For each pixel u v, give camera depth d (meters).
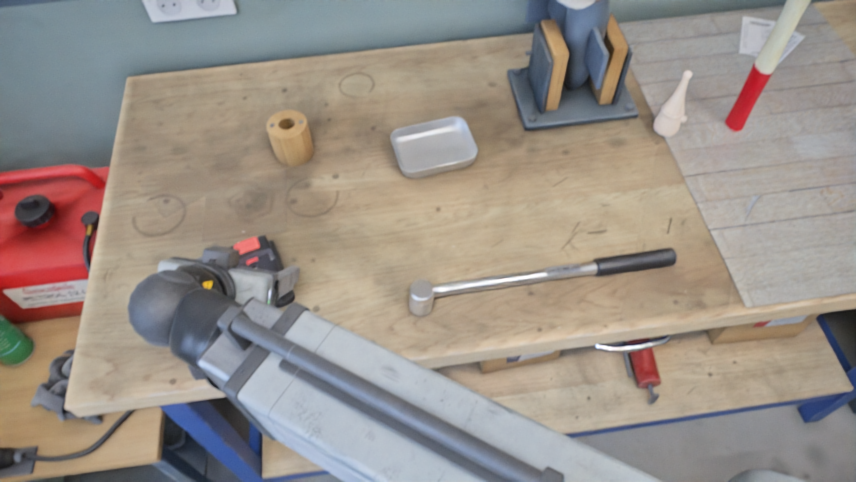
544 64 0.985
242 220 0.951
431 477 0.416
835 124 1.033
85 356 0.831
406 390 0.458
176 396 0.811
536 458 0.413
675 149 1.009
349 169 1.004
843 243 0.902
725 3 1.210
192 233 0.940
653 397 1.414
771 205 0.943
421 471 0.419
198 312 0.548
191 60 1.148
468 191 0.974
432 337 0.836
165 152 1.033
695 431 1.664
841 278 0.870
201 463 1.470
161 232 0.942
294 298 0.868
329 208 0.961
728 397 1.459
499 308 0.859
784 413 1.685
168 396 0.808
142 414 1.149
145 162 1.022
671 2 1.190
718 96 1.075
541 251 0.909
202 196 0.979
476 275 0.889
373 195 0.974
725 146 1.011
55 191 1.212
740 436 1.654
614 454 1.635
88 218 1.145
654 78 1.104
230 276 0.696
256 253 0.868
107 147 1.295
